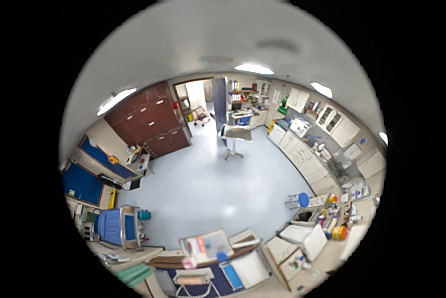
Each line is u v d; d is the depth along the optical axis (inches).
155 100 47.77
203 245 21.25
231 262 18.47
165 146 87.63
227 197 65.25
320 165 44.60
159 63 10.40
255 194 65.13
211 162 89.83
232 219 52.65
